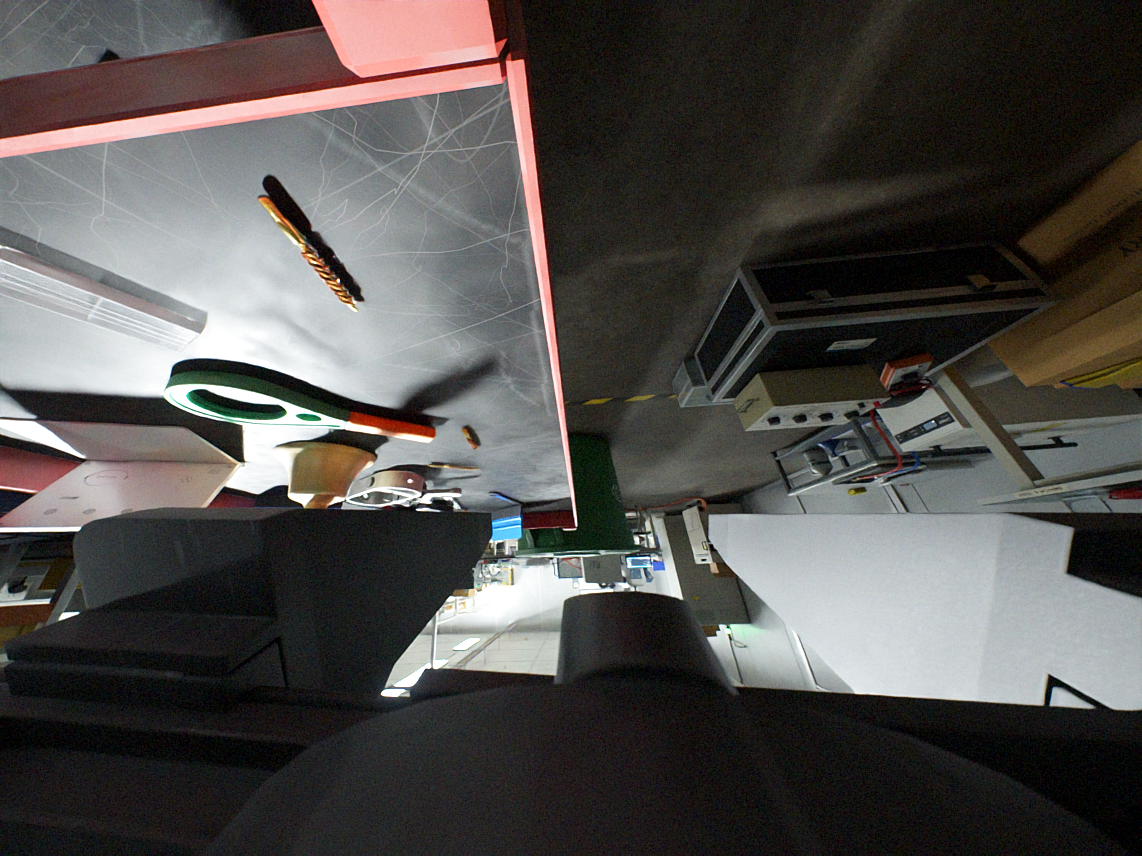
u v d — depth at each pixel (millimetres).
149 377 206
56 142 69
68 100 73
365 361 199
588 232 879
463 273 144
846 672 63
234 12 248
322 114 93
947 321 893
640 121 664
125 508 282
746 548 91
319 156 102
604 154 715
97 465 314
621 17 538
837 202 831
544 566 10780
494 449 350
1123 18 561
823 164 750
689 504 4920
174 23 252
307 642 53
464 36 55
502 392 240
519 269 143
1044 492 920
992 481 1804
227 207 115
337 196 113
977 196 832
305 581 53
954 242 952
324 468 316
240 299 152
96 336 171
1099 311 770
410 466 393
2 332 165
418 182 110
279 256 133
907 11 544
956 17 552
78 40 258
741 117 665
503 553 8003
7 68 270
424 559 81
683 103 641
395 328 174
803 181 782
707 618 4726
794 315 891
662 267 992
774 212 849
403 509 607
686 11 535
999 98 653
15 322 160
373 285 148
